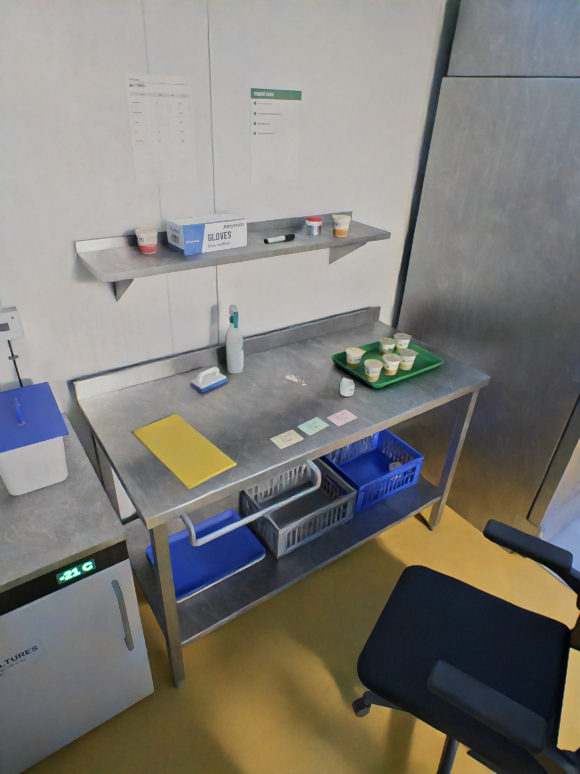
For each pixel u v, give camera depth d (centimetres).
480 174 191.6
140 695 160.5
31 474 130.3
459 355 223.6
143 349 180.4
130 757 154.5
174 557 188.2
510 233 187.9
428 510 253.0
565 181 166.8
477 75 182.1
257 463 142.6
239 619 196.4
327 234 183.9
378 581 214.6
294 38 159.6
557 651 137.4
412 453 229.4
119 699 154.8
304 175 185.5
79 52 129.0
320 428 158.6
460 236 206.5
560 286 177.6
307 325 212.4
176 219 156.1
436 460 253.9
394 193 216.0
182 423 157.6
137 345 178.2
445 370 196.7
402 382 186.9
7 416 133.0
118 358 176.3
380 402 174.0
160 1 134.1
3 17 117.5
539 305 186.0
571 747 162.2
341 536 203.6
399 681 133.9
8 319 145.3
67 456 146.5
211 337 195.4
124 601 135.0
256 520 199.7
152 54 138.8
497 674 133.7
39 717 137.0
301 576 186.6
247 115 162.4
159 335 181.5
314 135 180.1
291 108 169.8
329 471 214.5
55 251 147.9
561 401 189.0
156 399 169.5
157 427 155.1
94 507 129.4
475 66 181.8
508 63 171.9
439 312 226.5
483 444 225.8
